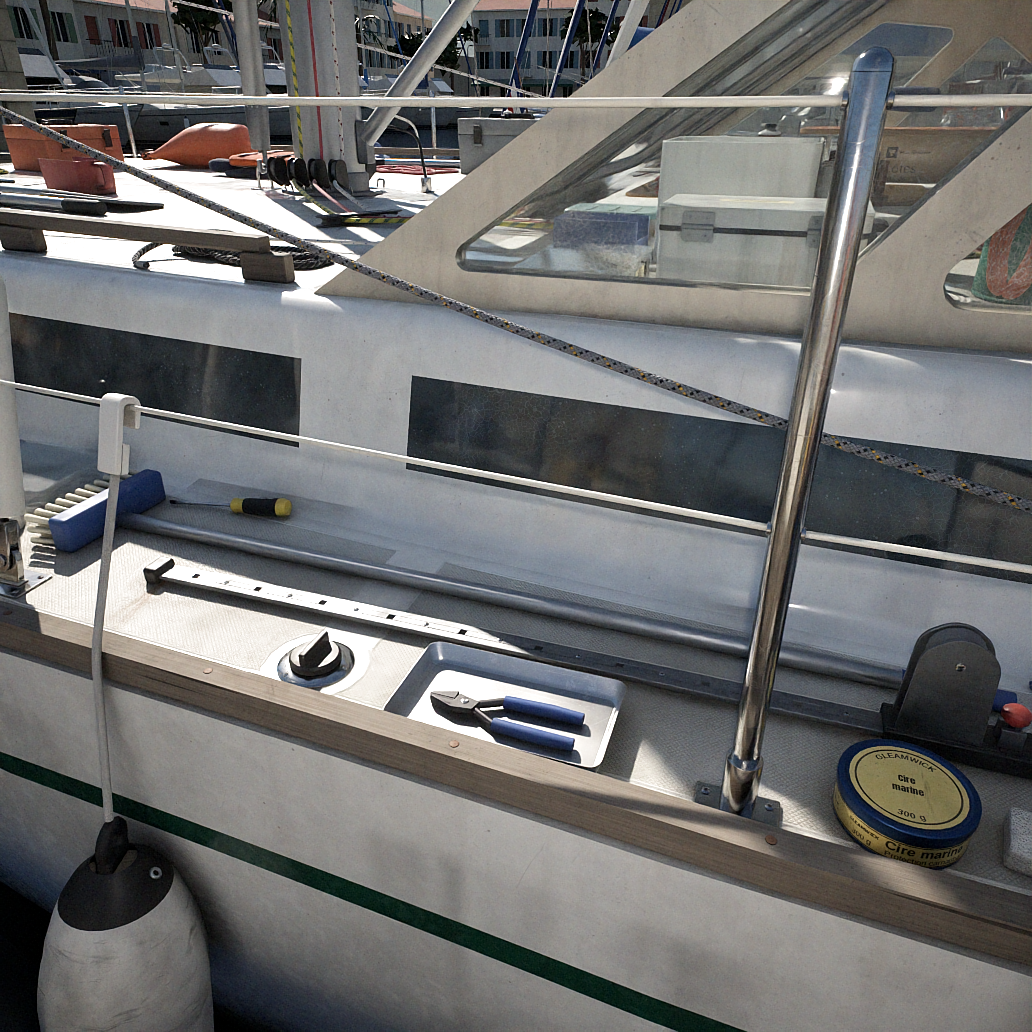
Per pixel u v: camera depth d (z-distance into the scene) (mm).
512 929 845
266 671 955
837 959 696
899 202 2388
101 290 1416
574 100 553
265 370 4703
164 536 1247
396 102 605
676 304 1104
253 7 2437
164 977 996
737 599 1074
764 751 843
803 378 559
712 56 1009
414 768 800
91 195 2235
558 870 776
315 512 1309
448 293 1205
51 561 1179
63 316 1463
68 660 950
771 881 686
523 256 1591
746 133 4854
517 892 815
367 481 1268
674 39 1017
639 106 538
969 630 797
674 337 1064
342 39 2360
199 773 941
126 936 966
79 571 1155
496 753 775
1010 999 649
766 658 665
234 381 4719
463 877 838
